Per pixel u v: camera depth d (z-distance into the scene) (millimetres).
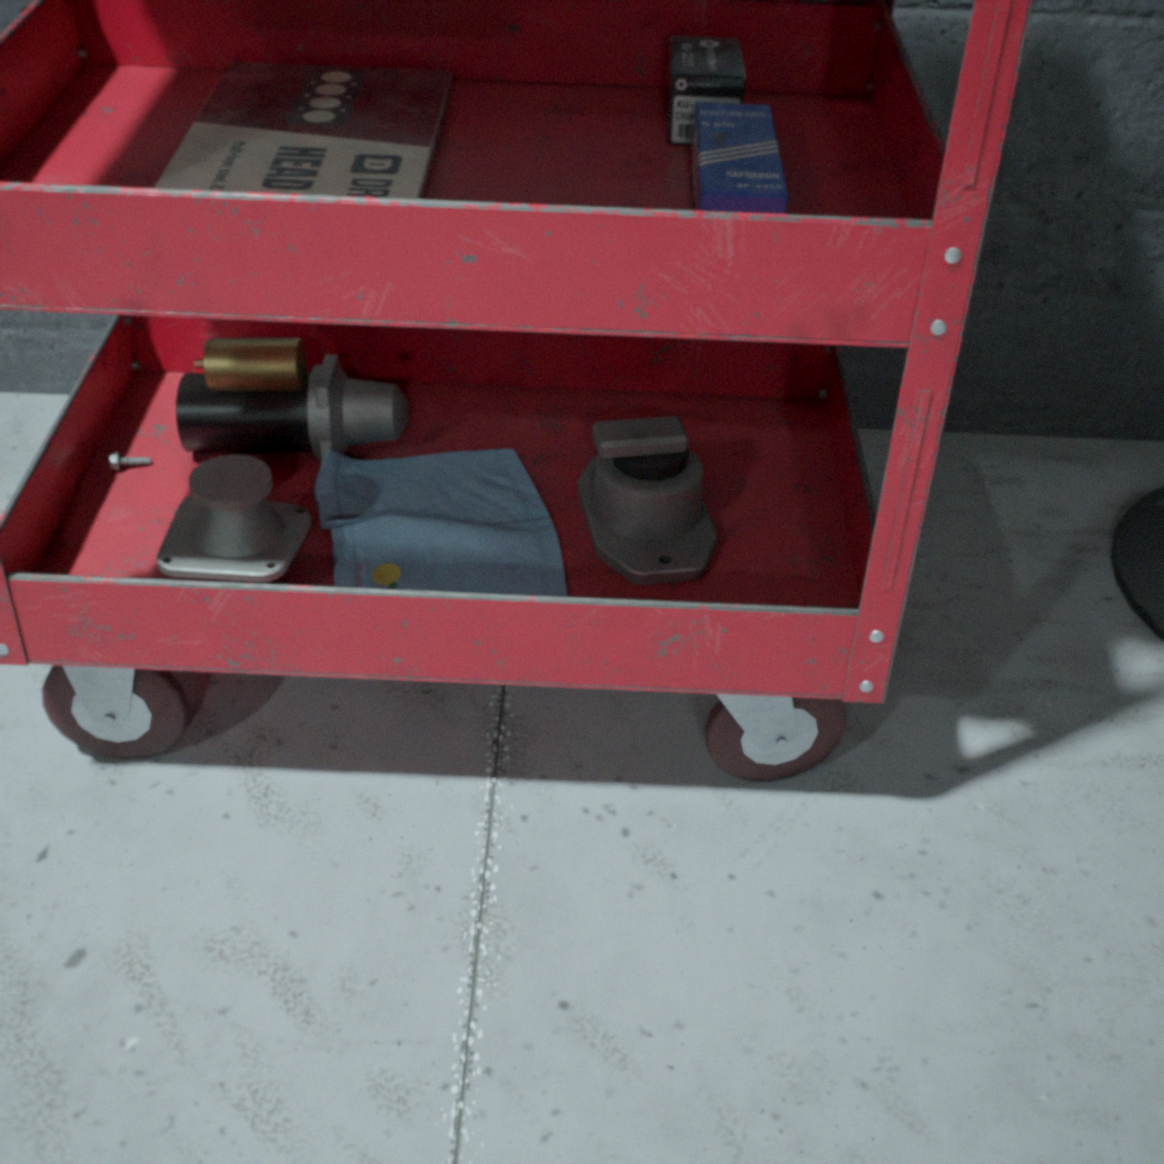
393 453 1459
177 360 1556
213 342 1373
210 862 1252
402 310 1004
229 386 1377
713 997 1161
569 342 1528
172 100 1307
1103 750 1388
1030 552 1624
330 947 1187
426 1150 1053
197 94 1319
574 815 1305
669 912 1225
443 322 1009
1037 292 1692
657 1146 1061
